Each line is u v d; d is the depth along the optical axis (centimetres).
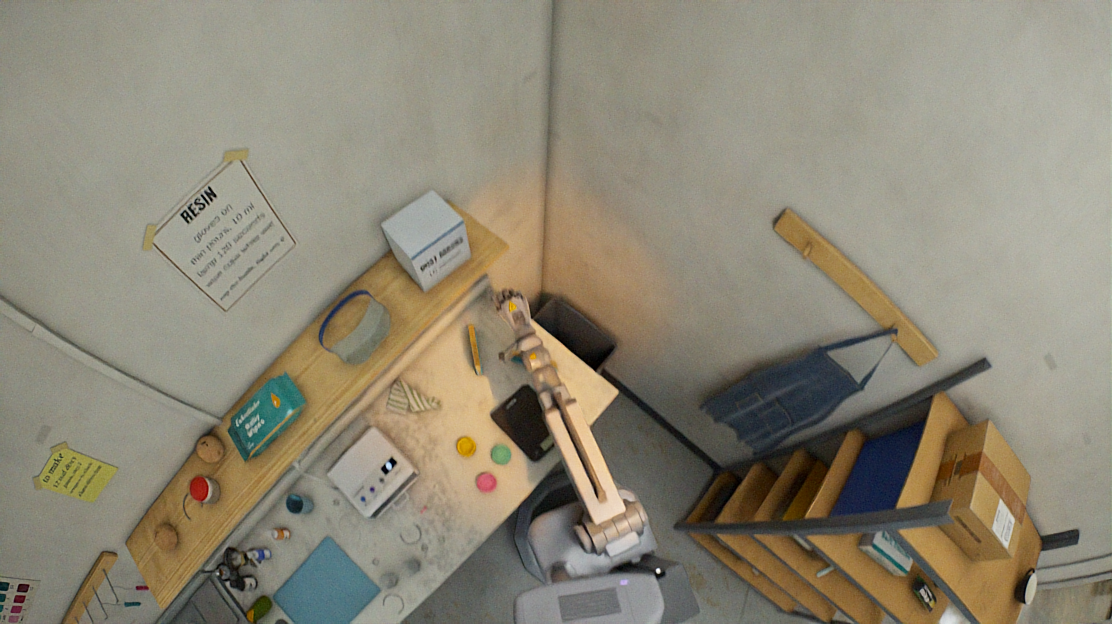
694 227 114.5
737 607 193.6
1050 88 19.4
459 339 159.3
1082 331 31.2
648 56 82.8
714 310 133.7
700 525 178.7
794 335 112.0
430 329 153.3
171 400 72.5
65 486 52.4
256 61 48.7
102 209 41.0
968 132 39.5
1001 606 48.2
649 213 124.3
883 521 66.6
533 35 91.7
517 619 55.1
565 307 207.8
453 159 104.3
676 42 74.9
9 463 36.7
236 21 41.2
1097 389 29.0
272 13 44.8
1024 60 21.3
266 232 73.0
